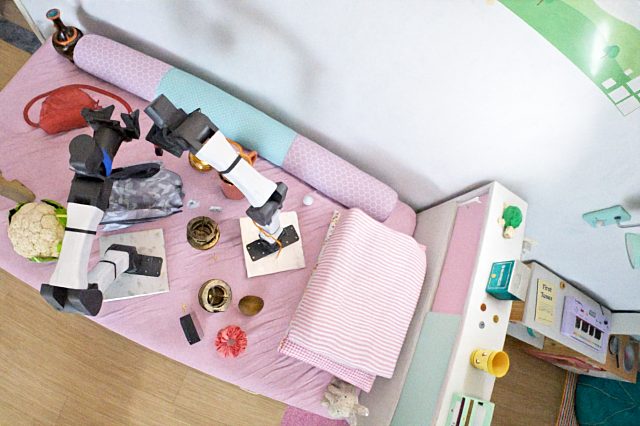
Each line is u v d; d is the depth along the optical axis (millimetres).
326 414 1042
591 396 1985
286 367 1035
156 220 1017
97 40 947
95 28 1050
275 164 1198
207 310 995
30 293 1241
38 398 1142
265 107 1158
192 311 968
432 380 806
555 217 1027
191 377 1398
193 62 1055
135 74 975
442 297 977
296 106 1078
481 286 838
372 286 954
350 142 1153
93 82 1044
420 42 662
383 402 951
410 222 1330
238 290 1050
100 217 613
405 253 997
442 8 567
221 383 1434
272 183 672
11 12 1464
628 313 1407
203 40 927
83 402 1210
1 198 855
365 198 1143
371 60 767
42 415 1128
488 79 672
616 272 1156
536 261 1397
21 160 902
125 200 971
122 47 978
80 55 938
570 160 768
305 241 1166
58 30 872
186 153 1101
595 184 797
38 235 742
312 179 1135
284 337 1020
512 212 895
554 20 484
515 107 706
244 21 797
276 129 1087
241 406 1435
